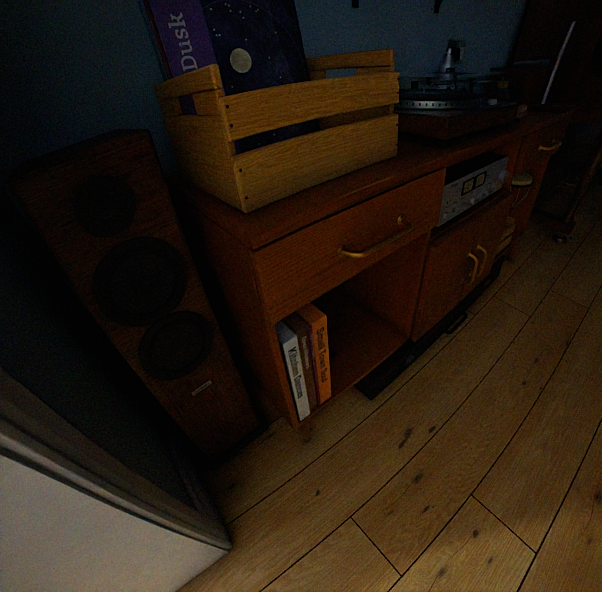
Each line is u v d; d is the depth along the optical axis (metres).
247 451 0.892
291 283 0.466
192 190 0.550
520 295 1.245
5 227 0.427
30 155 0.492
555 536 0.598
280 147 0.407
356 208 0.472
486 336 1.104
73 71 0.471
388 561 0.623
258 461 0.865
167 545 0.460
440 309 0.951
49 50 0.439
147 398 0.927
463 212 0.814
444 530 0.651
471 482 0.728
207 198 0.503
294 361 0.621
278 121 0.384
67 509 0.279
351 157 0.498
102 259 0.409
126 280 0.446
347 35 0.763
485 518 0.653
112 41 0.483
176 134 0.509
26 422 0.237
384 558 0.627
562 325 1.079
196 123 0.414
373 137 0.507
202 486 0.805
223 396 0.744
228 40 0.488
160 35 0.423
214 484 0.819
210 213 0.472
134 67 0.527
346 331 1.001
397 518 0.694
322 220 0.443
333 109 0.427
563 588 0.535
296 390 0.685
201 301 0.569
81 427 0.371
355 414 0.948
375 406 0.960
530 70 1.035
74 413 0.373
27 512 0.248
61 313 0.527
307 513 0.736
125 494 0.347
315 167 0.462
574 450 0.730
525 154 0.833
